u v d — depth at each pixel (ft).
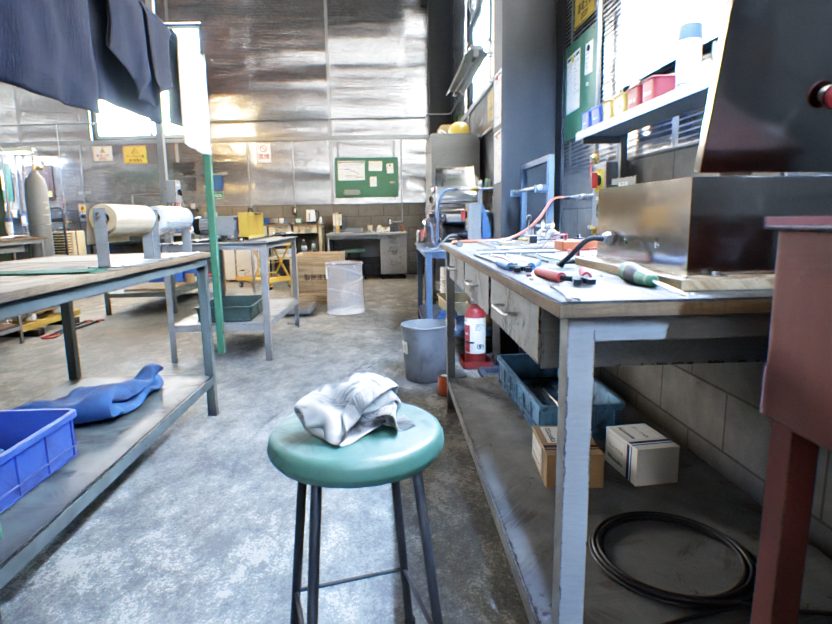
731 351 3.316
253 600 4.557
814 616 3.483
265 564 5.039
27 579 4.844
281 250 28.823
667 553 4.196
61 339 15.027
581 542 2.903
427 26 28.172
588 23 9.199
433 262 16.500
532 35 10.696
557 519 2.964
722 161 2.880
